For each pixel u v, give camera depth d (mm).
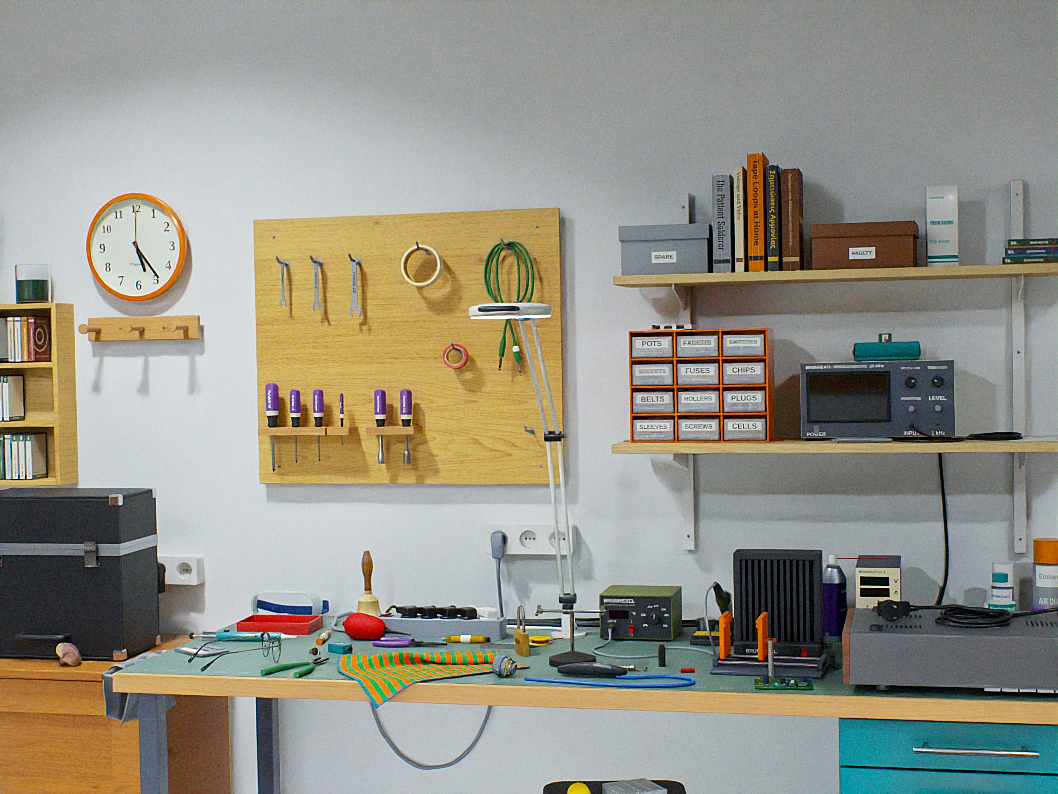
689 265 3246
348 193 3616
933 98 3312
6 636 3448
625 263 3271
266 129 3658
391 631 3308
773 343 3327
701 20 3419
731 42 3405
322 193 3631
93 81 3755
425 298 3551
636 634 3250
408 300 3560
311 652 3157
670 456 3465
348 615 3588
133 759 3292
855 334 3365
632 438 3268
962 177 3304
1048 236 3268
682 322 3418
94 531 3399
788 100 3381
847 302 3366
